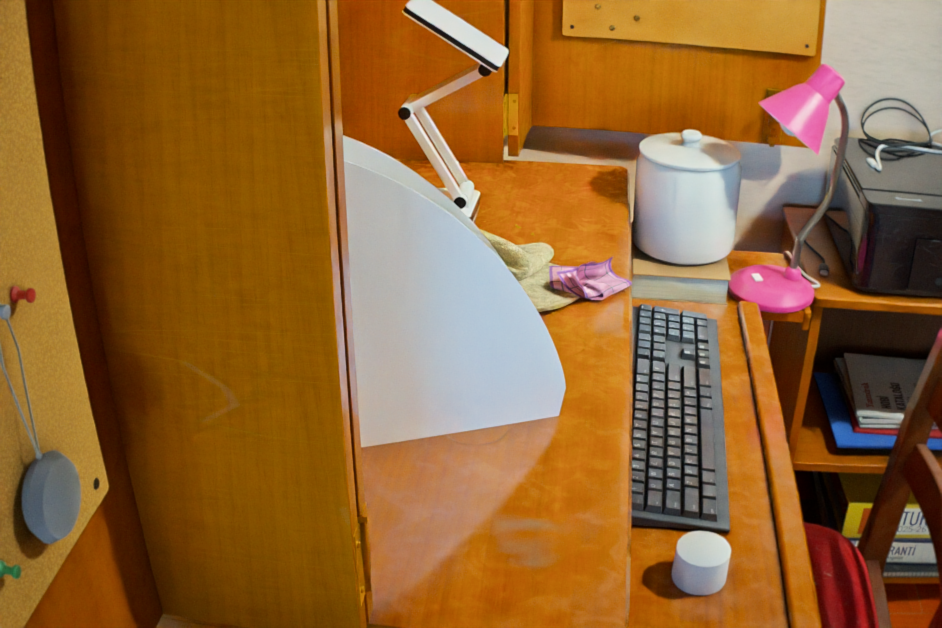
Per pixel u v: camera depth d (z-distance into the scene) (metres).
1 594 0.521
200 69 0.570
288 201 0.602
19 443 0.542
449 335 0.965
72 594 0.633
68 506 0.559
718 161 1.448
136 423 0.697
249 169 0.596
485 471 0.964
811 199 1.841
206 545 0.742
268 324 0.644
